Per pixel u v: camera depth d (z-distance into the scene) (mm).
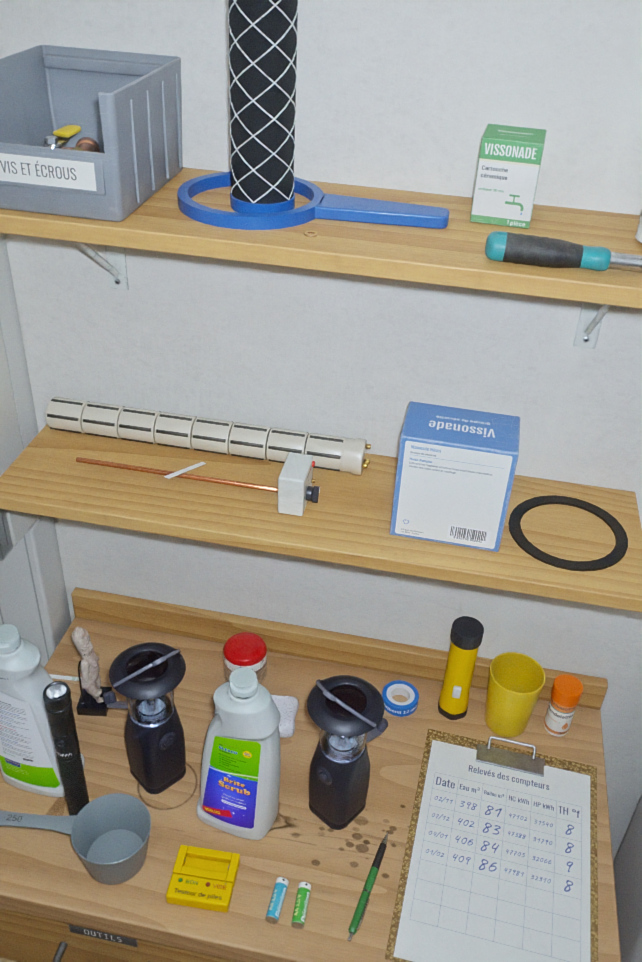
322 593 1249
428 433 894
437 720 1220
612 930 988
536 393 1008
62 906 982
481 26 808
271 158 785
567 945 967
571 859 1052
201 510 983
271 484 1030
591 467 1049
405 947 958
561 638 1211
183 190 830
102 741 1165
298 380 1058
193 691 1242
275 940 962
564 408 1012
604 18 786
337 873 1029
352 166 902
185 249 773
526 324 963
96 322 1066
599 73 811
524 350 981
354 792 1044
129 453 1069
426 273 743
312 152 902
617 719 1279
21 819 1003
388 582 1213
